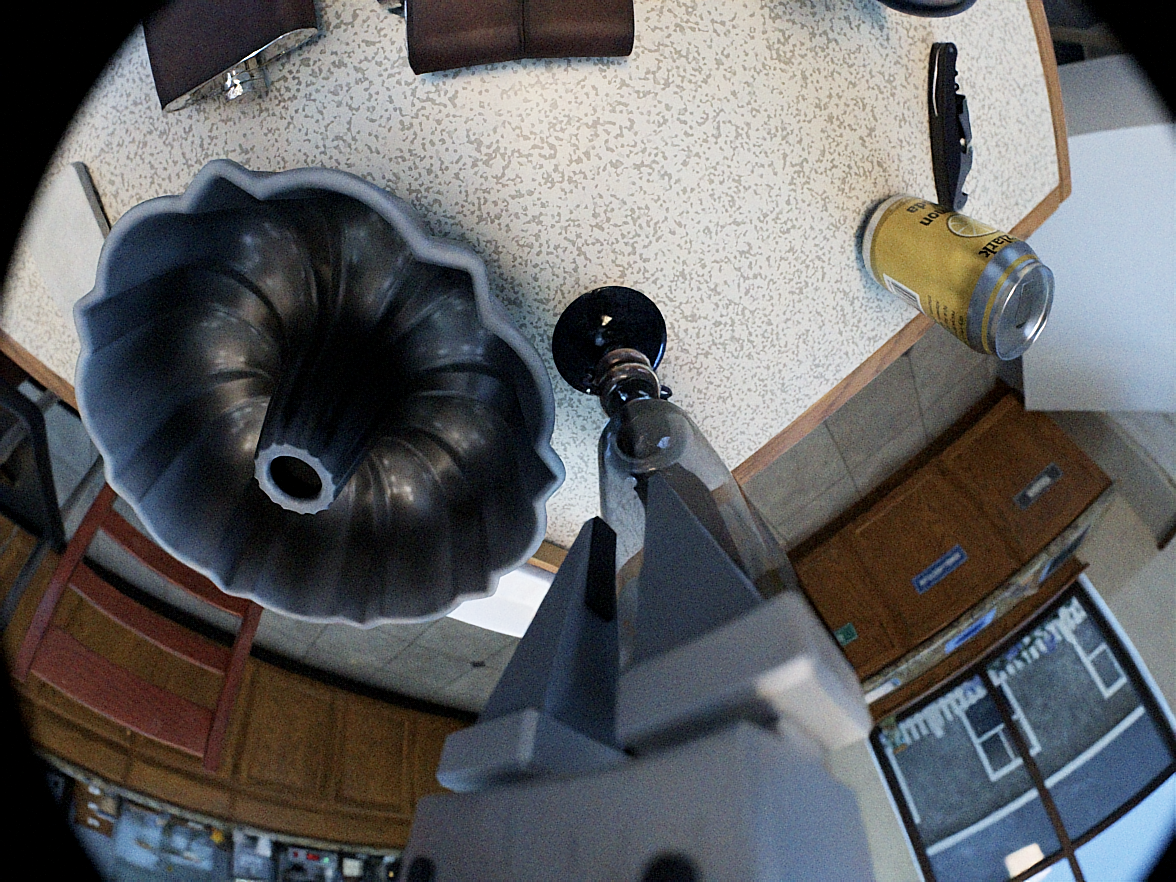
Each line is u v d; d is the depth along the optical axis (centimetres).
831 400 33.1
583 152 18.5
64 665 26.1
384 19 11.7
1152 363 70.2
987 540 124.1
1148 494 97.5
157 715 38.1
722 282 24.8
